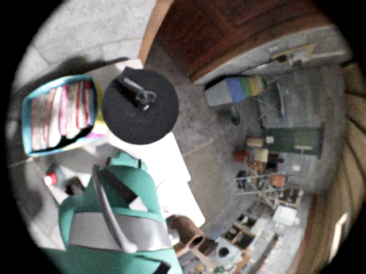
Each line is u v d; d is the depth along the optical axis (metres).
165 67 1.251
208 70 1.139
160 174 0.421
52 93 0.102
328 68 0.694
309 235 0.873
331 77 0.725
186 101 1.455
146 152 0.389
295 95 1.863
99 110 0.186
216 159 1.816
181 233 0.347
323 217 0.913
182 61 1.230
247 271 1.066
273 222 2.085
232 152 2.091
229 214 2.263
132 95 0.142
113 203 0.050
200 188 1.642
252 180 2.764
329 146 1.282
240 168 2.325
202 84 1.609
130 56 0.378
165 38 1.021
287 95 2.072
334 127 1.056
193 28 0.752
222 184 1.955
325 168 1.441
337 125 0.955
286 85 1.970
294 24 0.217
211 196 1.797
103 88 0.283
